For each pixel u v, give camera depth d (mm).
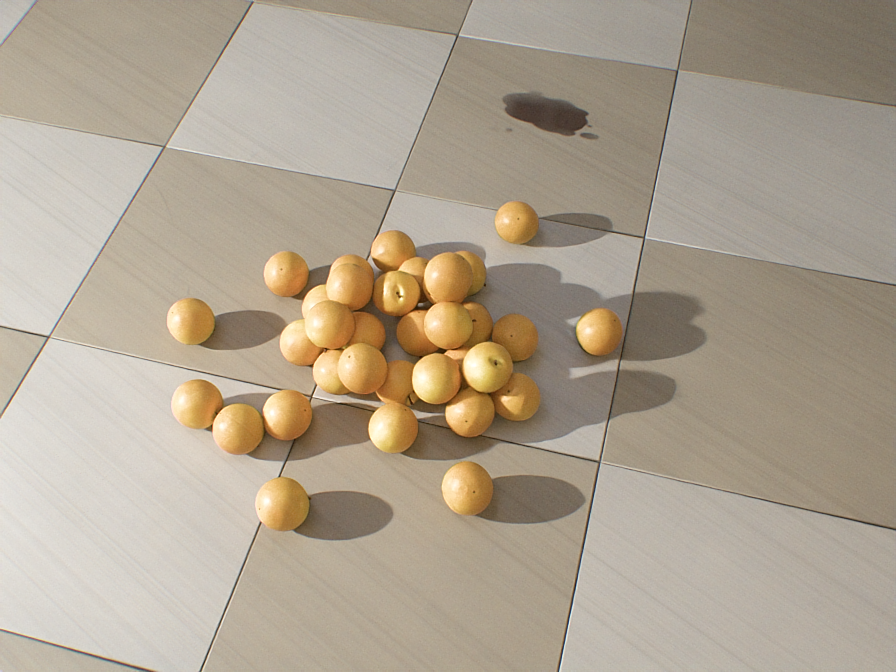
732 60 1319
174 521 941
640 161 1211
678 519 937
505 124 1252
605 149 1224
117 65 1325
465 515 923
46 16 1388
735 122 1250
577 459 975
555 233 1146
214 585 904
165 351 1055
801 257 1121
